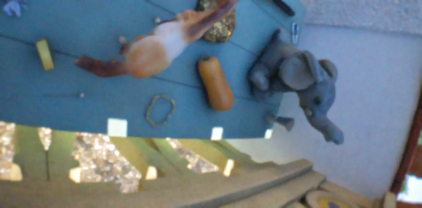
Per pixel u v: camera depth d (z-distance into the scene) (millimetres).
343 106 657
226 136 561
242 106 585
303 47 812
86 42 287
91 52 295
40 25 236
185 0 398
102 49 307
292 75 501
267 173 459
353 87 652
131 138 512
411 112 515
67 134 390
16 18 210
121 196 227
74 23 269
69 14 262
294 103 779
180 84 427
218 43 480
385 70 595
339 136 443
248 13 532
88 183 271
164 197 260
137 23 341
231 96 463
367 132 588
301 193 445
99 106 317
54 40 253
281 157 754
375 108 589
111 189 282
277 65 537
